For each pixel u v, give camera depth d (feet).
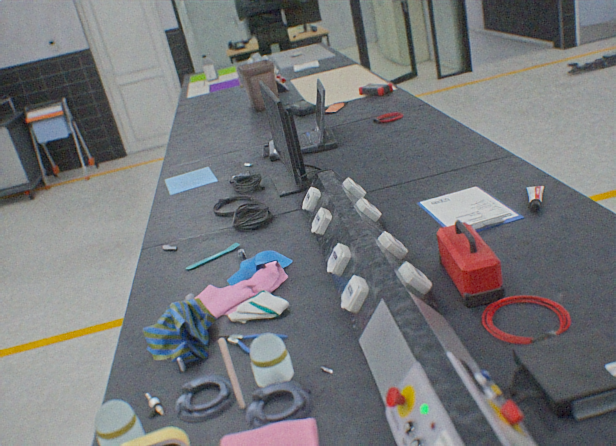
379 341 4.571
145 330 5.375
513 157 7.827
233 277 6.297
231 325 5.541
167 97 25.915
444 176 7.728
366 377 4.490
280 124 7.577
